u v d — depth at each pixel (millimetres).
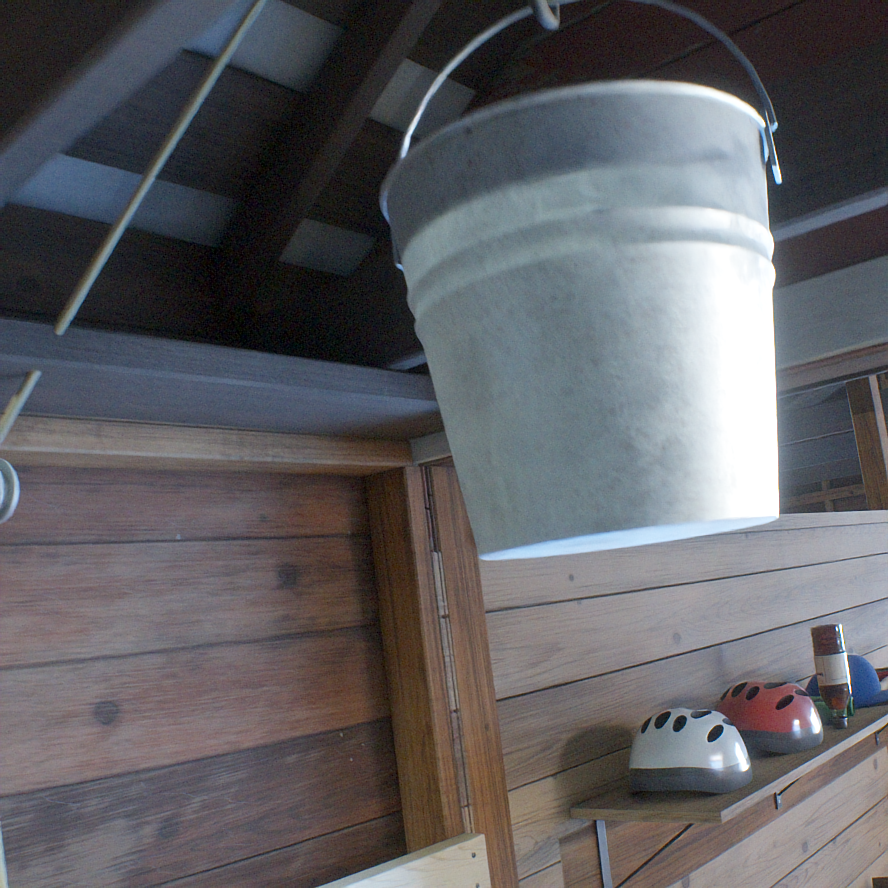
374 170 1442
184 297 1333
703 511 559
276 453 1286
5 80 562
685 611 2013
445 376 630
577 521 564
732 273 582
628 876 1599
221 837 1203
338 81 1230
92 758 1097
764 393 599
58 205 1223
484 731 1479
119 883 1087
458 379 615
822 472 6637
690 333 564
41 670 1075
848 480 7518
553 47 1364
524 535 585
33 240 1174
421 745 1417
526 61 1396
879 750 2719
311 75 1282
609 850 1657
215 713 1236
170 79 1152
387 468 1470
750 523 645
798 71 1121
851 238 1073
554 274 565
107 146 1174
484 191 582
